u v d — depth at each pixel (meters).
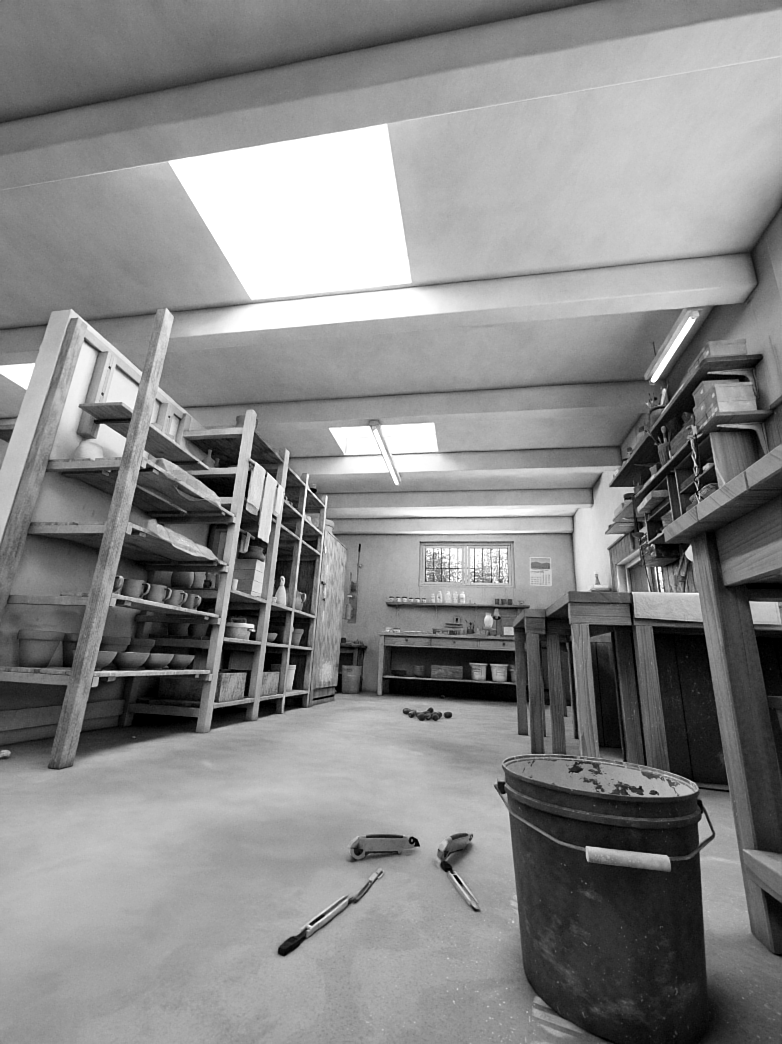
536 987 0.592
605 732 2.636
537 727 2.286
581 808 0.580
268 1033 0.510
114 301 2.886
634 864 0.533
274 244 2.662
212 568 2.644
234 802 1.303
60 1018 0.517
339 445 4.679
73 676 1.652
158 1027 0.511
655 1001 0.521
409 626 6.562
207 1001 0.553
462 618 6.463
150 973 0.596
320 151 2.163
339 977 0.606
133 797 1.304
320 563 4.275
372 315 2.648
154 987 0.572
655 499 2.935
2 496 1.958
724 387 2.252
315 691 4.170
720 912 0.823
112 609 2.475
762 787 0.767
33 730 2.024
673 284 2.361
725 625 0.848
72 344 2.182
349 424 3.827
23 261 2.619
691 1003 0.530
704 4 1.398
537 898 0.602
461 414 3.591
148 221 2.337
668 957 0.532
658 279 2.385
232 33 1.614
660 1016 0.518
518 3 1.507
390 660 6.368
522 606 6.176
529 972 0.609
